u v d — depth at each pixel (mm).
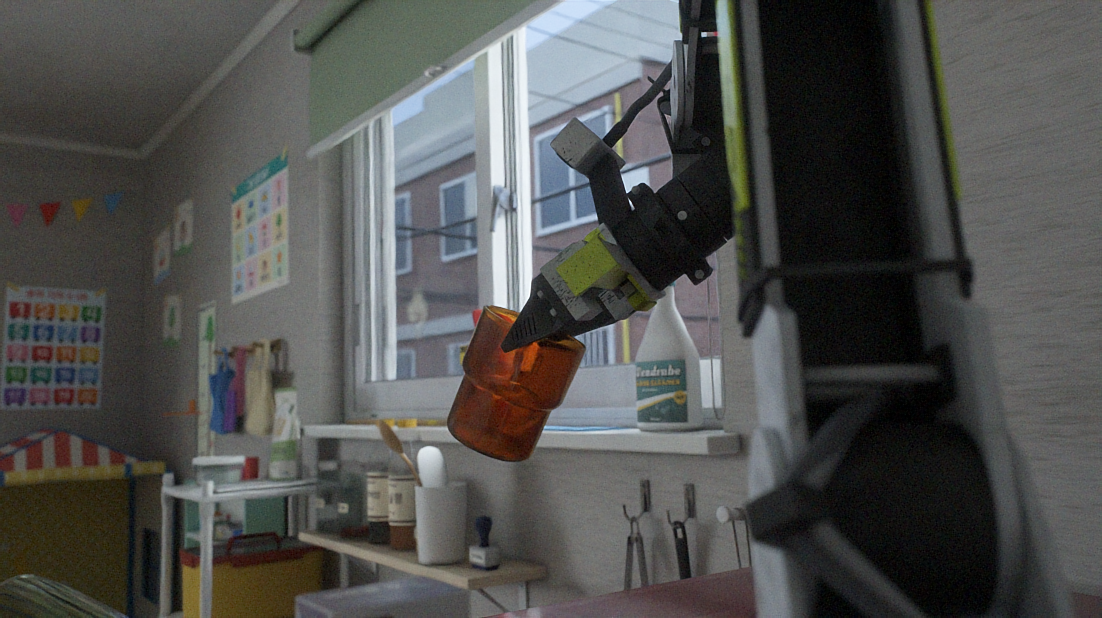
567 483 1460
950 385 268
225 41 2873
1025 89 885
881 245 317
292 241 2524
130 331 3979
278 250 2609
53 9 2624
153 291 3868
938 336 281
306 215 2443
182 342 3453
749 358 1156
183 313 3455
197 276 3311
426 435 1726
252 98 2852
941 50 957
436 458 1606
